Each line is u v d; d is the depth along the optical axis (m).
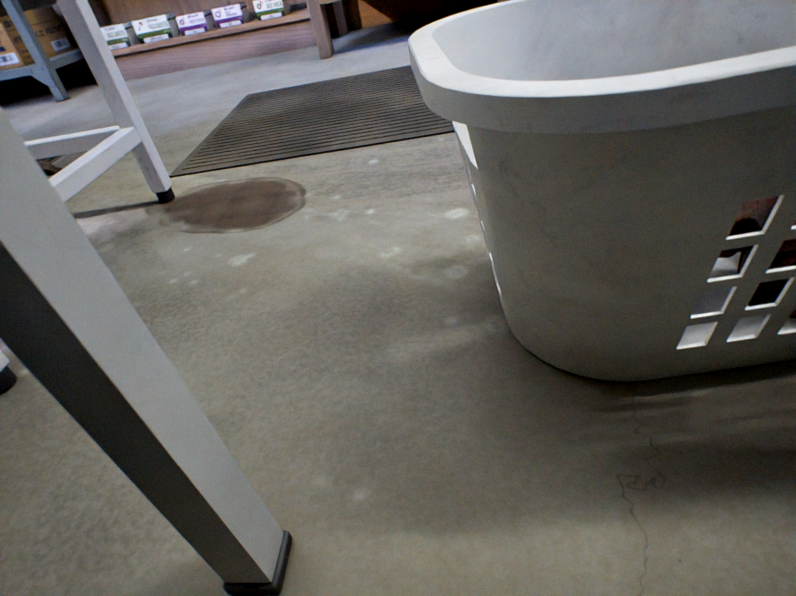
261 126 1.112
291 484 0.351
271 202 0.764
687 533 0.280
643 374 0.361
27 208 0.156
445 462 0.344
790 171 0.237
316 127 1.036
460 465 0.340
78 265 0.174
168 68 2.045
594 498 0.305
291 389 0.428
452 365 0.418
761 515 0.281
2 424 0.457
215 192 0.844
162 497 0.234
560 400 0.369
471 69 0.416
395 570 0.291
